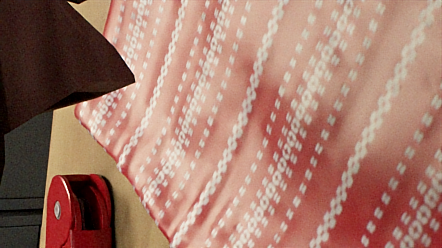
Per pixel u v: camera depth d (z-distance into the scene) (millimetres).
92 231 343
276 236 218
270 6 216
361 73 185
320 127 199
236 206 236
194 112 256
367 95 184
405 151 172
